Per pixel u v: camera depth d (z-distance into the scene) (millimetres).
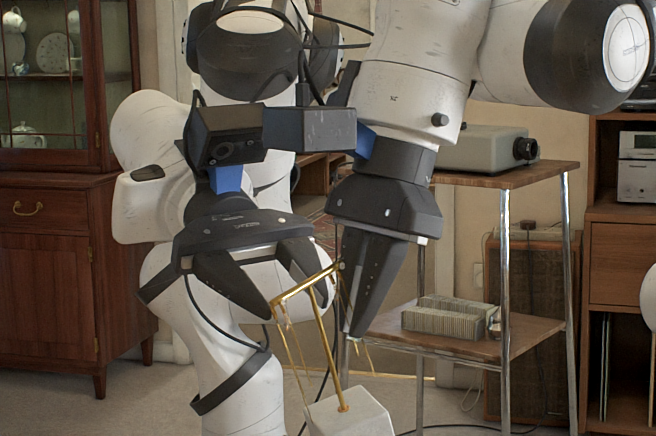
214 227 879
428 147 797
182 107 1026
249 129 871
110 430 3341
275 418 1352
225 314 1311
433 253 5709
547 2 789
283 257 889
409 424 3343
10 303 3615
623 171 3027
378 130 793
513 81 818
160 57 3745
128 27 3712
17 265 3577
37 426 3385
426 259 5573
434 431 3283
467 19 784
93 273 3496
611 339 3448
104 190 3521
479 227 3532
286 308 1295
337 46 1077
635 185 3024
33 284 3572
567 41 764
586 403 3102
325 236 6176
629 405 3232
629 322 3419
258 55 954
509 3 822
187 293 1302
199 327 1310
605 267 2961
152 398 3615
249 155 897
